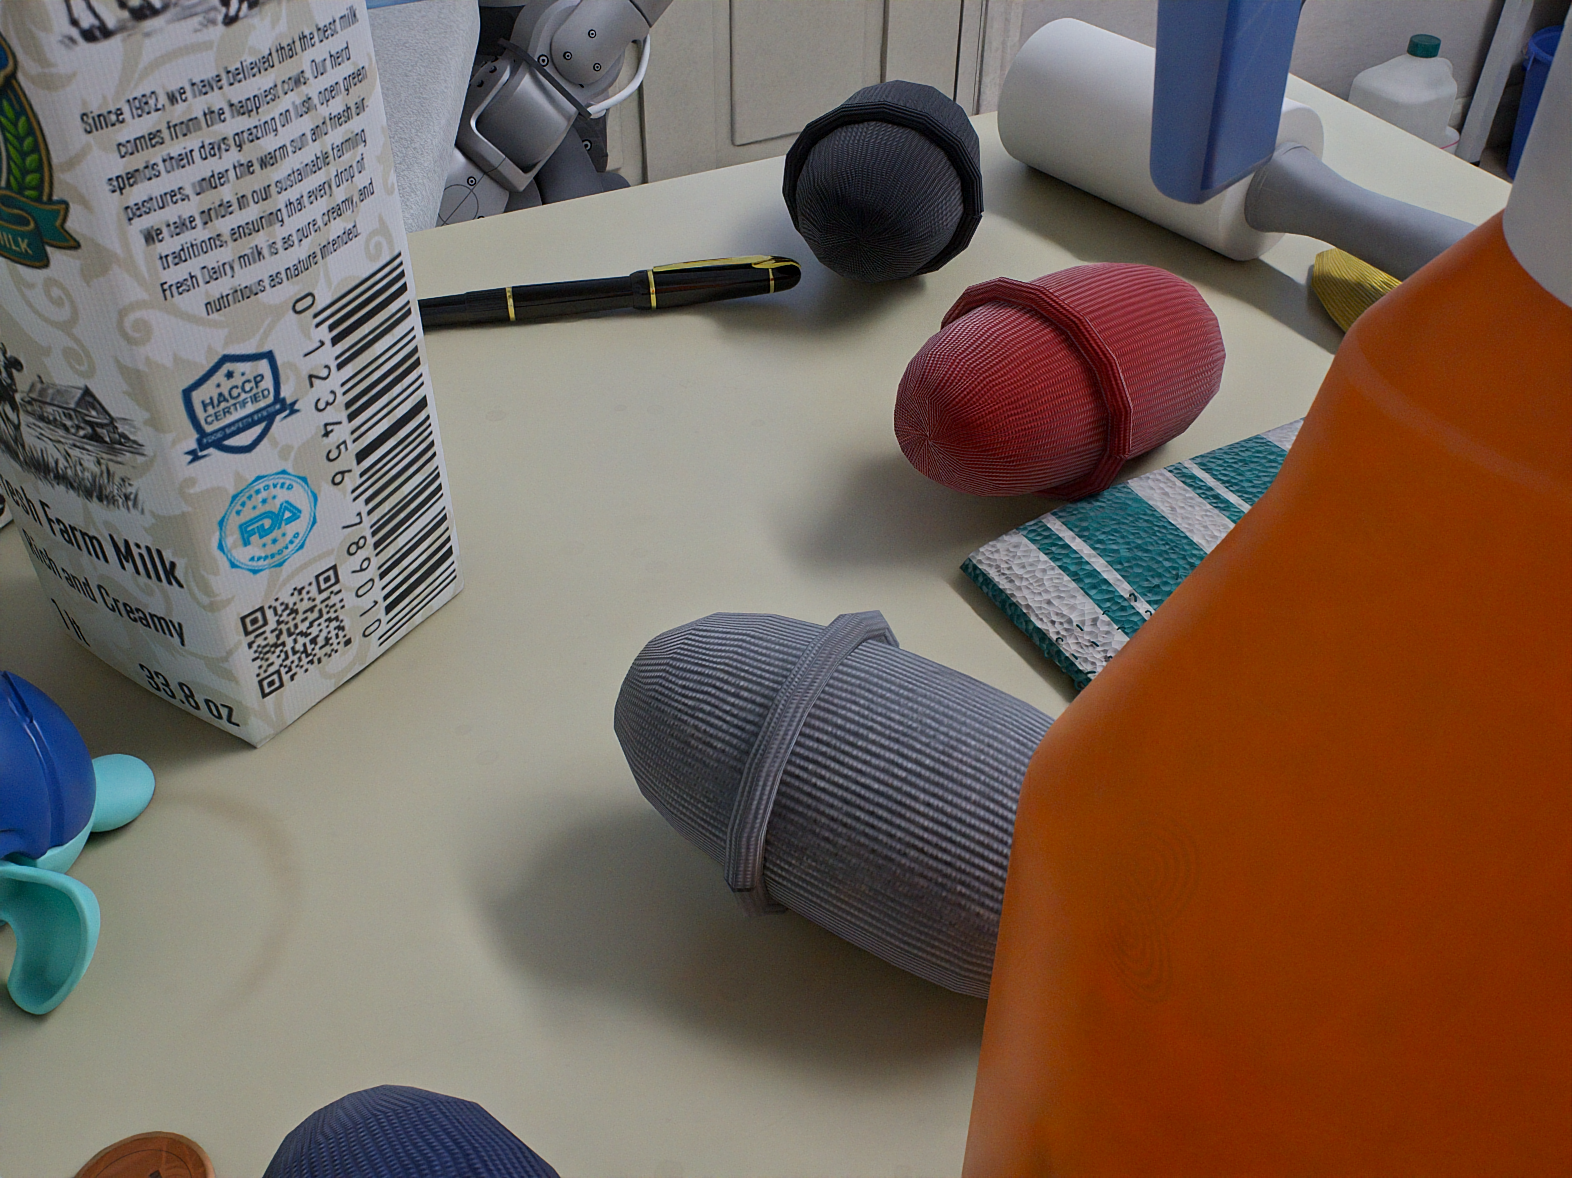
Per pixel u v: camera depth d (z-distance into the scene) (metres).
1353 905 0.133
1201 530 0.380
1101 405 0.374
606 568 0.385
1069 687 0.353
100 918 0.300
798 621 0.293
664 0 0.889
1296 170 0.483
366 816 0.321
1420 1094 0.134
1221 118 0.127
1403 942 0.131
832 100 2.132
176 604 0.310
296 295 0.289
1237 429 0.436
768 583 0.381
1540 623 0.116
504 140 0.883
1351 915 0.134
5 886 0.282
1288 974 0.140
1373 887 0.132
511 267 0.506
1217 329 0.409
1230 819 0.141
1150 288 0.396
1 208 0.258
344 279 0.300
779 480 0.415
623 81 1.980
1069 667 0.351
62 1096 0.270
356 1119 0.213
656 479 0.415
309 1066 0.275
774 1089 0.272
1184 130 0.128
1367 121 0.602
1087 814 0.157
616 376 0.455
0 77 0.240
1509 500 0.114
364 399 0.316
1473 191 0.555
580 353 0.465
